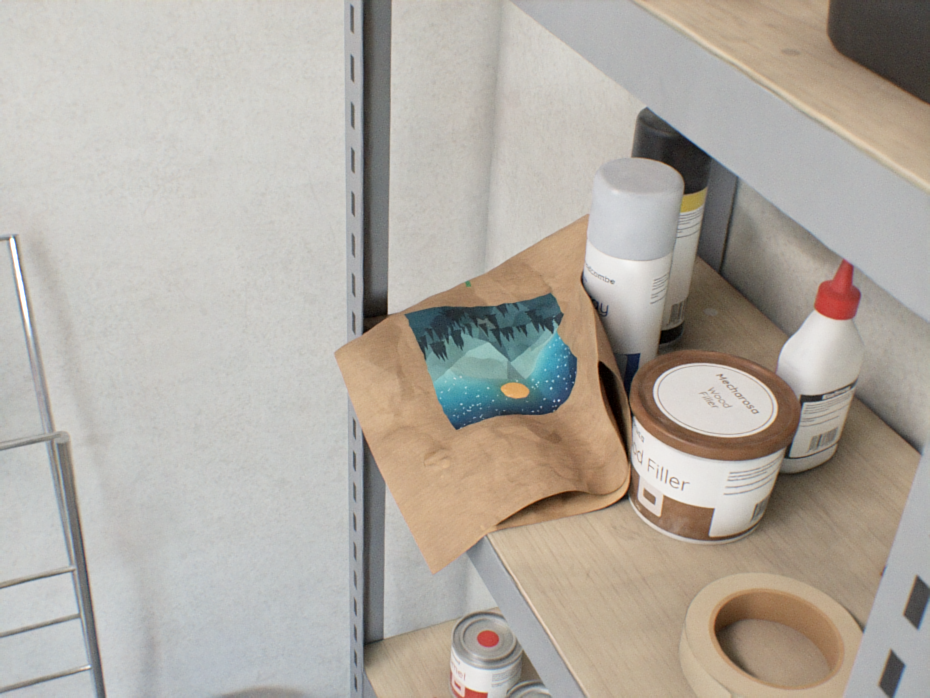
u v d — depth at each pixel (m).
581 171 1.396
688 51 0.510
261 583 1.878
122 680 1.873
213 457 1.712
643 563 0.837
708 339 1.068
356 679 1.302
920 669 0.442
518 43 1.486
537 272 1.090
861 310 0.991
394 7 1.457
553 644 0.776
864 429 0.971
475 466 0.902
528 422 0.946
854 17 0.475
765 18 0.527
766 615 0.796
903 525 0.436
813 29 0.518
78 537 1.194
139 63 1.373
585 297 0.905
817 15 0.533
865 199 0.426
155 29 1.360
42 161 1.390
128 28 1.348
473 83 1.554
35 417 1.566
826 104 0.452
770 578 0.795
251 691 2.000
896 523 0.881
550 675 0.786
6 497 1.613
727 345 1.062
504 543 0.847
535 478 0.877
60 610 1.752
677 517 0.844
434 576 2.024
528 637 0.811
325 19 1.431
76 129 1.386
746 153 0.486
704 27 0.515
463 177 1.624
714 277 1.156
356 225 0.992
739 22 0.522
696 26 0.516
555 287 1.071
